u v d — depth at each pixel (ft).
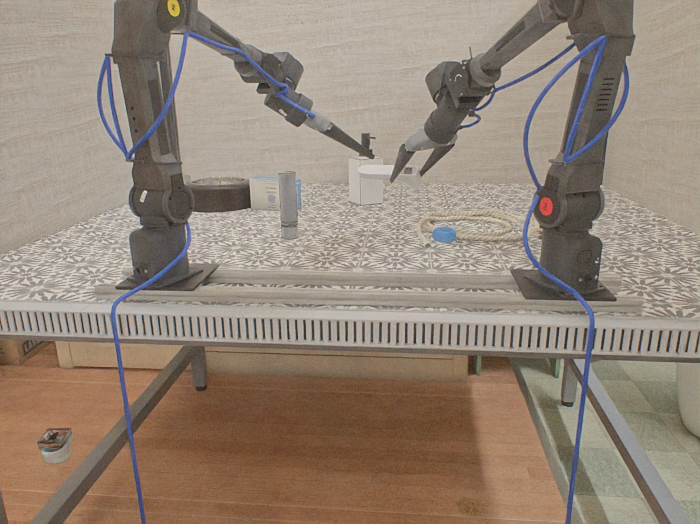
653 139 4.768
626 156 5.353
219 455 5.955
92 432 6.392
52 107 4.316
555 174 2.596
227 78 6.197
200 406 6.881
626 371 7.551
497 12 5.713
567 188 2.582
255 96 6.222
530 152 6.084
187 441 6.201
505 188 5.918
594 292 2.693
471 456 5.874
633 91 5.213
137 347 7.675
